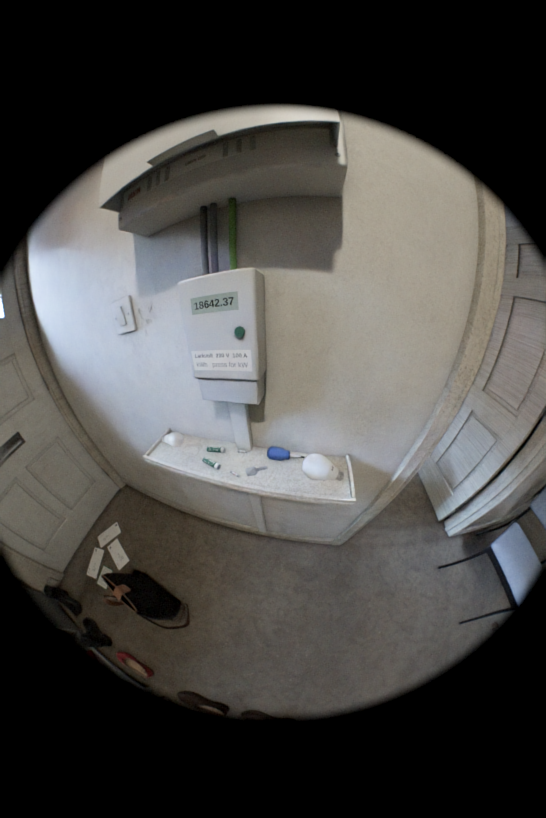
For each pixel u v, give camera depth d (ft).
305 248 0.591
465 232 0.271
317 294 0.718
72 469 2.129
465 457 2.365
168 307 0.858
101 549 1.996
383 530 2.849
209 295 0.645
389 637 1.042
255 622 1.571
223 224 0.547
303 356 0.924
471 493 1.976
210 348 0.805
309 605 1.817
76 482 2.184
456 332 0.610
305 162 0.213
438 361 0.738
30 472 1.144
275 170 0.255
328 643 1.201
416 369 0.807
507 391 1.418
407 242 0.445
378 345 0.795
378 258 0.541
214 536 2.886
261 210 0.491
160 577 1.971
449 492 2.603
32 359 1.140
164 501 3.246
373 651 0.907
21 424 1.035
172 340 0.994
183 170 0.223
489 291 0.365
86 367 1.330
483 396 1.989
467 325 0.551
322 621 1.551
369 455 1.259
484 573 1.178
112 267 0.676
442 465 3.052
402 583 1.825
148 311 0.883
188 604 1.677
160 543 2.552
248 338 0.745
